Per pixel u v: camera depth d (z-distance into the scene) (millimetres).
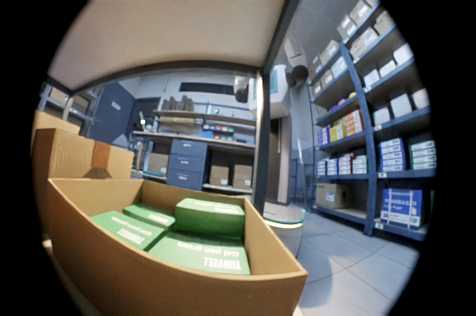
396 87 364
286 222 366
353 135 816
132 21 172
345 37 694
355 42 595
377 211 664
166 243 146
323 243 583
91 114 1258
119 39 210
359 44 542
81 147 119
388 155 460
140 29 209
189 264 117
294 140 2487
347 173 895
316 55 1324
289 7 141
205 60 375
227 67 374
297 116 2567
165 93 2459
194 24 235
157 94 2447
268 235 113
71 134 93
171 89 2478
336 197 1024
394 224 328
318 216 1219
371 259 287
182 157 1643
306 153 2267
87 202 114
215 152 2358
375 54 447
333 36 1086
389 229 350
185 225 203
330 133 1187
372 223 509
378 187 701
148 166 1740
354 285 206
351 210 920
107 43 200
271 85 601
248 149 1718
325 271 337
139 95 2425
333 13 752
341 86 1053
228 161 2351
